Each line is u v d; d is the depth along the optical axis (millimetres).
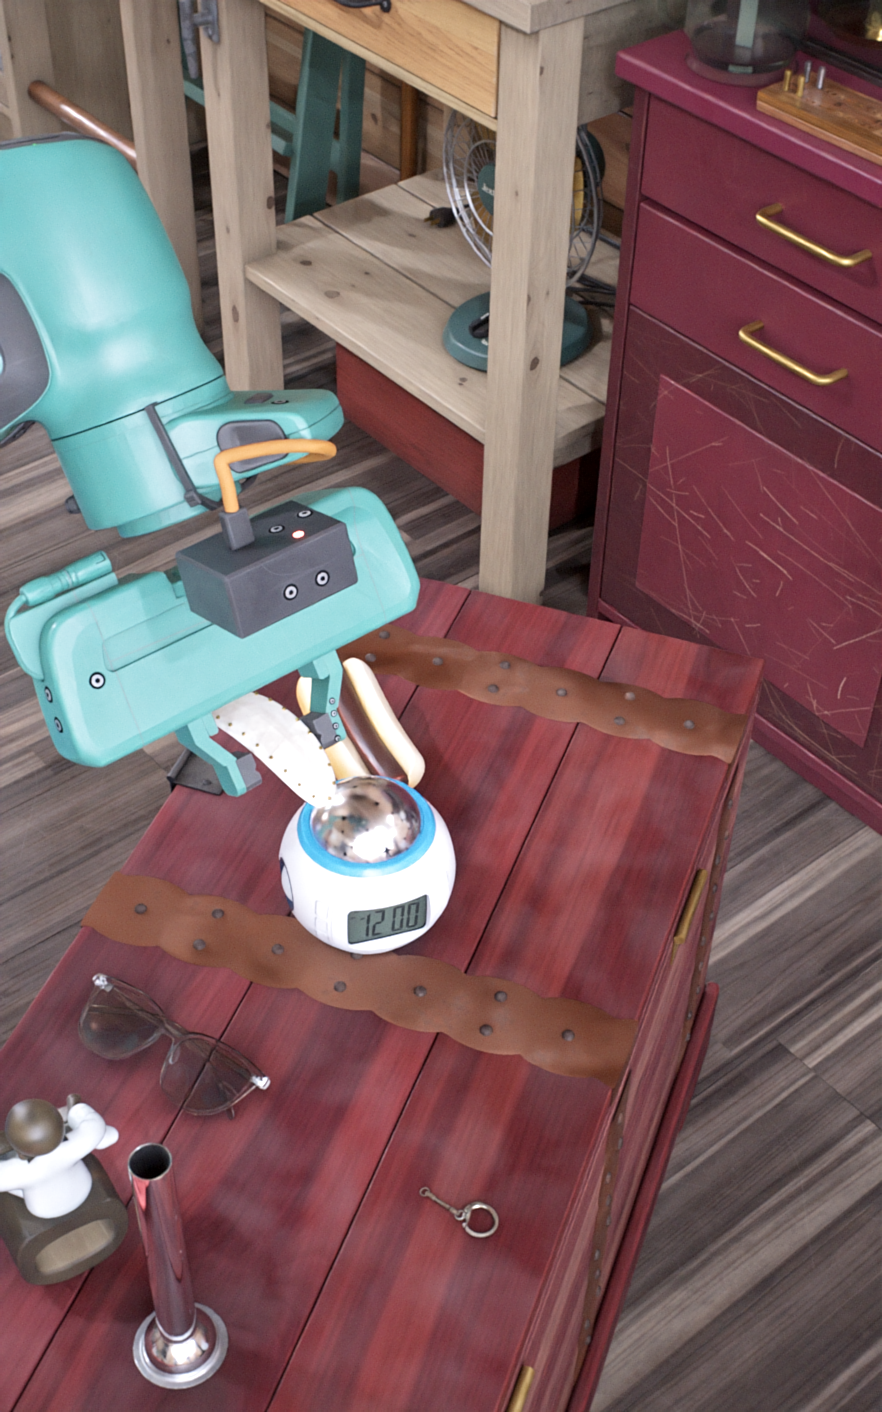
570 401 2228
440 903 1227
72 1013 1216
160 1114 1160
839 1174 1740
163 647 870
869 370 1725
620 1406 1568
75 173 810
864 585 1855
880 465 1768
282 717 925
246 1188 1123
